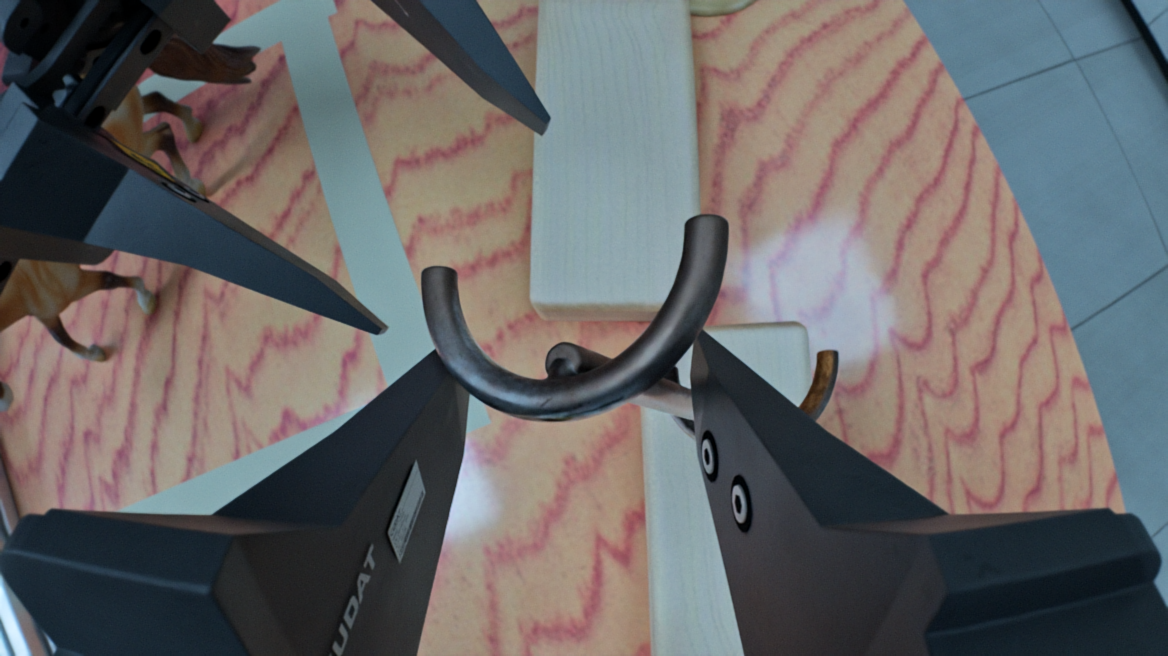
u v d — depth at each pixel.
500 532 0.345
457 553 0.345
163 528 0.052
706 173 0.363
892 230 0.354
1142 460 1.002
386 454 0.087
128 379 0.366
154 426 0.361
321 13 0.388
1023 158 1.086
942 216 0.353
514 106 0.131
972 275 0.348
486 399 0.100
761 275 0.355
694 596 0.298
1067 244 1.062
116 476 0.359
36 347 0.373
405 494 0.092
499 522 0.346
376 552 0.083
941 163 0.357
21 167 0.093
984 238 0.351
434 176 0.370
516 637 0.338
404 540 0.092
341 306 0.123
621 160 0.324
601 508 0.344
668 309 0.088
